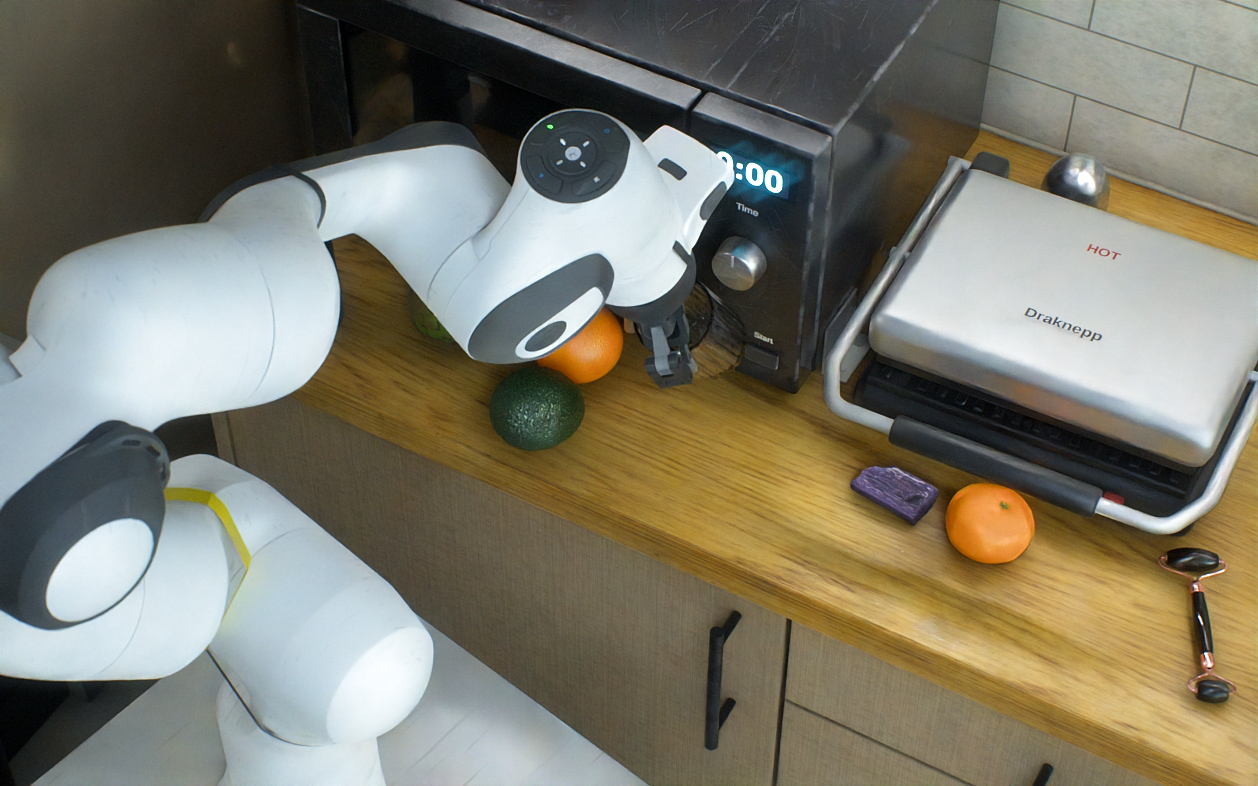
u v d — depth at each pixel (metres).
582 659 2.146
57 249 2.457
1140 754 1.776
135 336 1.261
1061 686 1.804
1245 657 1.823
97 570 1.233
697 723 2.118
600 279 1.532
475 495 2.053
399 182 1.539
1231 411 1.846
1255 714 1.788
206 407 1.328
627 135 1.503
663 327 1.702
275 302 1.326
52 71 2.335
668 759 2.187
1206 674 1.800
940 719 1.921
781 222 1.851
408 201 1.541
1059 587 1.869
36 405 1.256
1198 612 1.834
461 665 1.953
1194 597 1.845
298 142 2.819
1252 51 2.031
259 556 1.540
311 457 2.151
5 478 1.228
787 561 1.886
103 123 2.445
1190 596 1.853
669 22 1.891
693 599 1.988
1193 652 1.826
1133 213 2.161
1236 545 1.898
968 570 1.880
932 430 1.829
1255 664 1.819
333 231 1.519
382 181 1.527
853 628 1.856
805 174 1.802
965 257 1.940
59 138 2.387
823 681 1.971
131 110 2.481
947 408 1.917
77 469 1.230
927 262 1.936
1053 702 1.794
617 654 2.109
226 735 1.650
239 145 2.701
